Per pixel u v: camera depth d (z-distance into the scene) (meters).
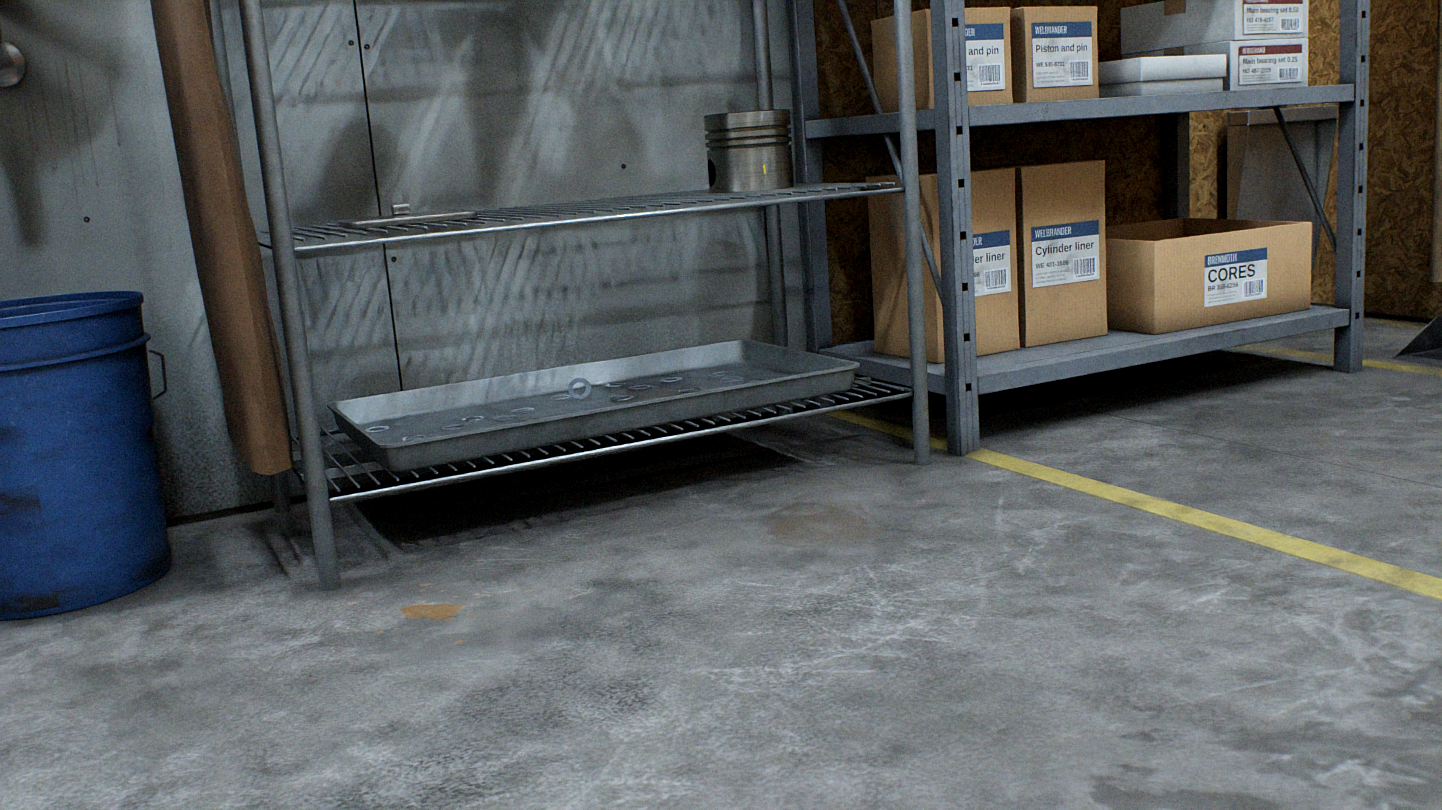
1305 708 1.029
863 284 2.324
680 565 1.506
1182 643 1.176
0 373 1.414
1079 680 1.116
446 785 1.010
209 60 1.316
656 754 1.038
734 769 1.003
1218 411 2.072
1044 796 0.927
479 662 1.257
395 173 1.916
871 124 1.991
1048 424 2.070
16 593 1.471
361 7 1.857
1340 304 2.282
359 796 1.002
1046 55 2.005
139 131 1.748
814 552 1.517
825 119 2.111
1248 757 0.959
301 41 1.827
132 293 1.639
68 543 1.482
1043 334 2.121
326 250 1.887
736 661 1.214
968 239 1.855
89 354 1.466
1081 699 1.078
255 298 1.402
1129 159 2.569
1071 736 1.015
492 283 2.009
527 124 1.995
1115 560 1.411
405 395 1.906
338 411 1.782
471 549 1.628
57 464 1.461
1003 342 2.084
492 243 2.000
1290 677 1.088
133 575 1.550
